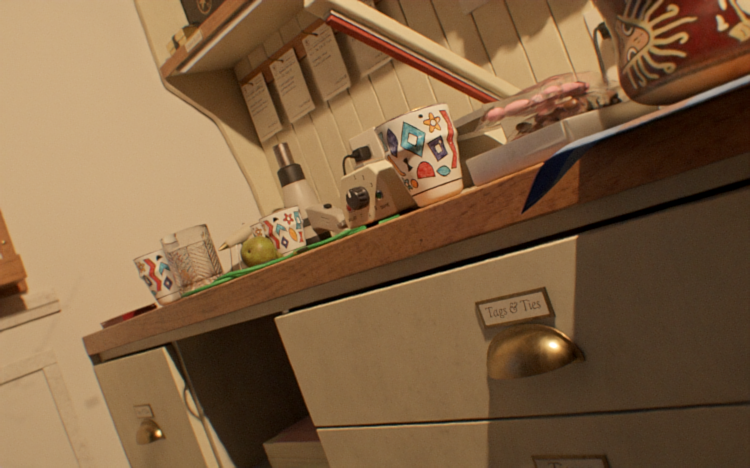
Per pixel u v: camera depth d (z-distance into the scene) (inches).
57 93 57.70
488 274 24.00
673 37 19.36
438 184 27.26
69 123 57.79
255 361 47.49
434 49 35.46
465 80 37.11
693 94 20.34
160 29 64.38
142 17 63.66
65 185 56.39
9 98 55.05
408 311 27.27
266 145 67.93
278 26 61.33
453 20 49.00
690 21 19.08
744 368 18.51
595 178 20.25
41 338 52.47
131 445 52.78
